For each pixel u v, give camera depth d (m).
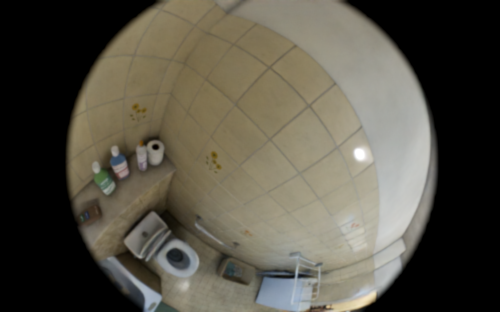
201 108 0.334
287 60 0.198
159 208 0.781
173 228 1.055
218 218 0.646
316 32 0.121
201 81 0.286
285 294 0.740
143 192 0.326
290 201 0.403
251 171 0.391
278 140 0.313
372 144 0.214
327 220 0.396
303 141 0.291
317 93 0.219
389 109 0.132
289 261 0.790
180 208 0.836
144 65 0.131
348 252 0.512
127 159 0.315
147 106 0.276
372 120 0.185
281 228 0.506
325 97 0.216
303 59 0.183
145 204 0.425
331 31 0.096
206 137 0.383
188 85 0.303
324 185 0.328
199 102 0.325
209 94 0.303
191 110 0.348
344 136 0.241
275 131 0.304
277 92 0.251
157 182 0.408
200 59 0.245
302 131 0.279
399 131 0.133
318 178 0.325
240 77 0.255
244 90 0.272
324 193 0.342
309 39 0.145
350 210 0.335
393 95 0.097
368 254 0.491
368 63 0.101
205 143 0.396
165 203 0.882
